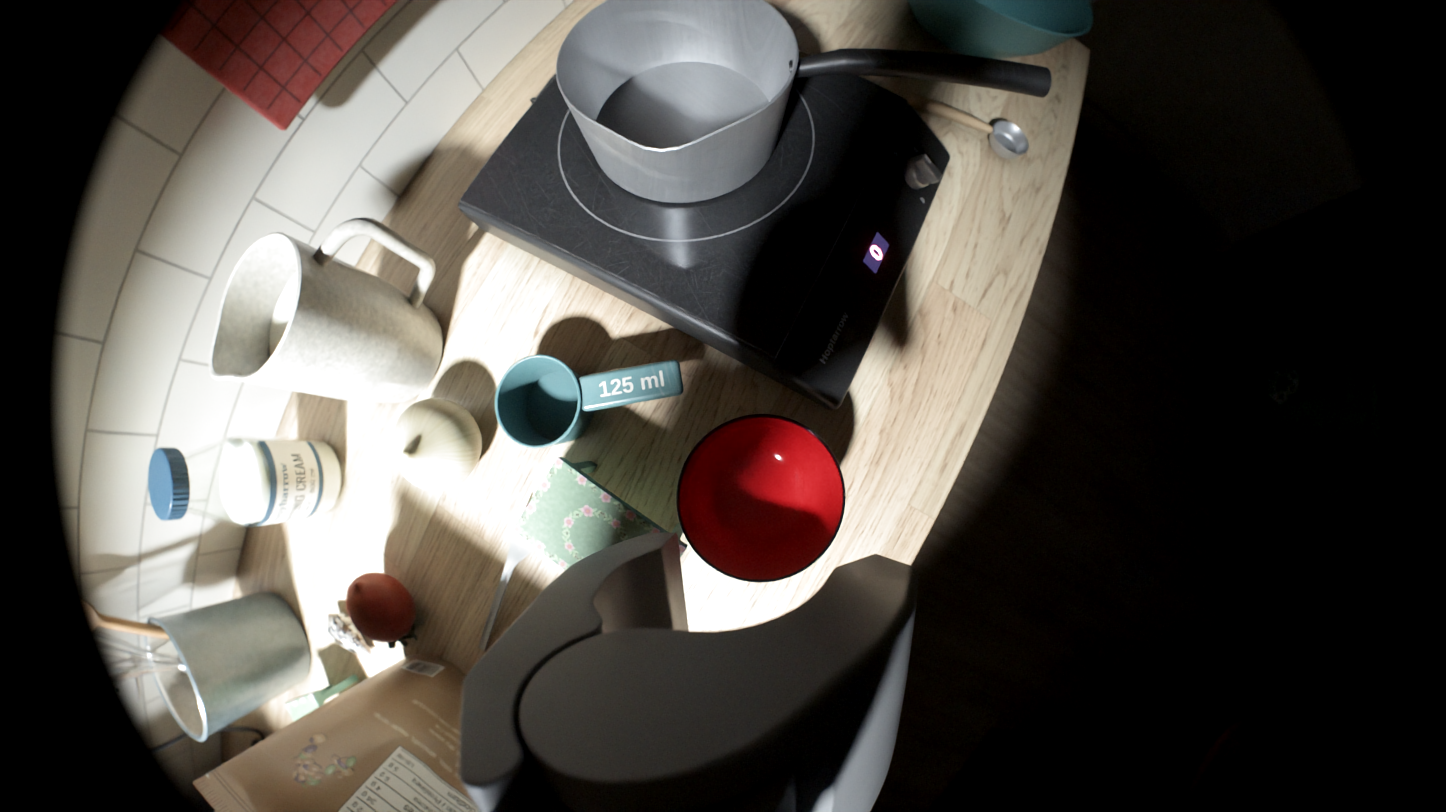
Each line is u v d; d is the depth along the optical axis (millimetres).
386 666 305
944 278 355
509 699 66
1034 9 353
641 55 285
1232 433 1079
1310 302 1421
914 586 114
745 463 322
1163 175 1315
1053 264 1335
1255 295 1384
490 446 331
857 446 338
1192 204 1305
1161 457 1274
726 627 321
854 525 332
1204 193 1221
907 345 348
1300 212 856
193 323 195
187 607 231
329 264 208
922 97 358
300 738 160
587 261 289
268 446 243
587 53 247
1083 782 885
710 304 288
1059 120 383
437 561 319
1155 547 1236
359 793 153
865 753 83
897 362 346
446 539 321
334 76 214
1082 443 1269
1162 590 1218
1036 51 323
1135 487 1259
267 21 126
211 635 197
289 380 197
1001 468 1253
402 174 339
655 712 66
